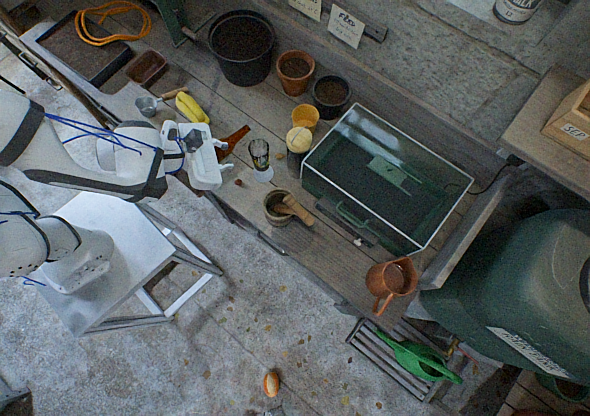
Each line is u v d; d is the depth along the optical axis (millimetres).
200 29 1239
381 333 1431
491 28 677
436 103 928
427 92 919
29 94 2154
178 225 1885
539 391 1200
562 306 719
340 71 1050
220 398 1619
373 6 817
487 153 916
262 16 1066
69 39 1175
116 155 660
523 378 1213
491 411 1601
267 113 1128
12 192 709
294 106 1136
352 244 999
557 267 747
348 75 1040
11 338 1704
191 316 1735
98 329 1025
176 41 1190
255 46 1080
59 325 1723
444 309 1114
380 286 847
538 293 737
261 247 1846
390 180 842
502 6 657
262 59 1032
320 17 960
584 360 722
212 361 1670
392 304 938
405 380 1576
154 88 1160
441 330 1535
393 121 1073
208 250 1841
